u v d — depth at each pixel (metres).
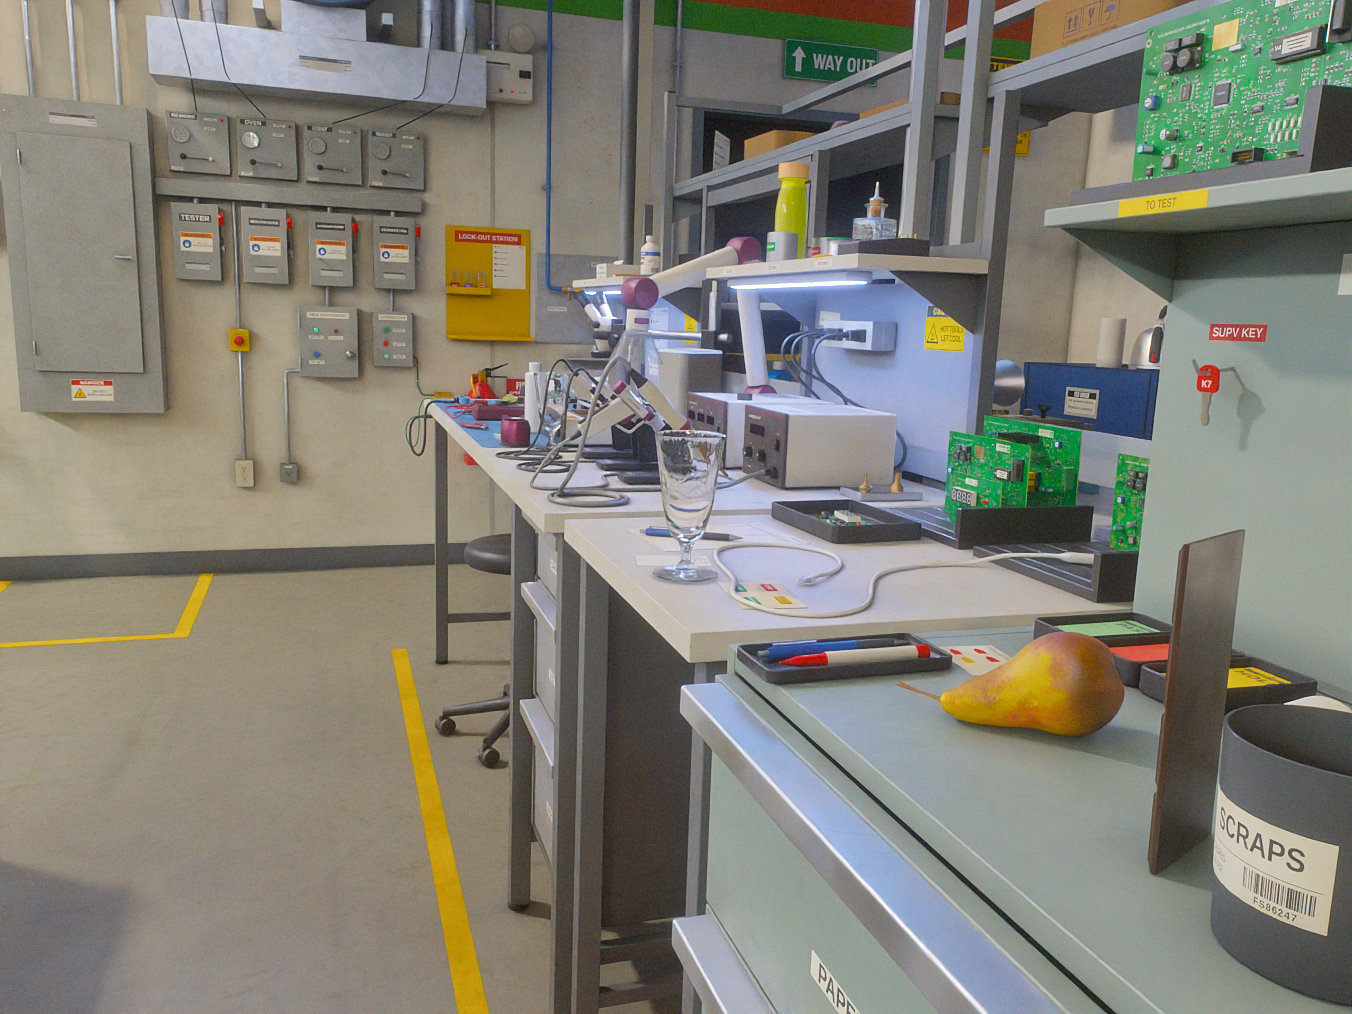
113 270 4.386
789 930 0.770
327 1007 1.891
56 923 2.125
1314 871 0.456
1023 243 5.789
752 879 0.836
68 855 2.379
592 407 1.681
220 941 2.076
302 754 2.932
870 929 0.580
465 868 2.363
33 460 4.565
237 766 2.846
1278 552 0.892
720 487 1.880
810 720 0.771
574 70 4.939
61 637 3.872
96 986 1.937
